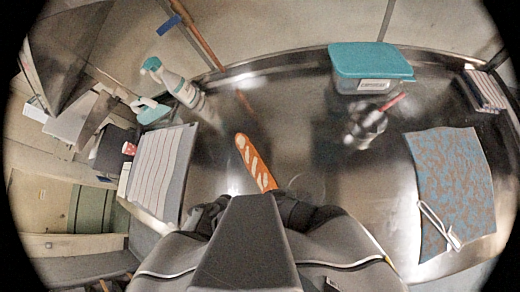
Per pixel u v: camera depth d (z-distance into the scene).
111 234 1.292
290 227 0.060
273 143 0.323
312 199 0.250
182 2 0.212
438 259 0.104
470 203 0.104
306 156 0.286
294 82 0.373
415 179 0.186
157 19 0.240
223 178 0.332
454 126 0.169
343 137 0.273
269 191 0.090
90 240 0.929
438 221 0.134
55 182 0.902
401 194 0.189
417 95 0.234
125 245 1.452
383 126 0.221
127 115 0.807
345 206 0.224
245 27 0.297
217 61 0.376
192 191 0.349
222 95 0.456
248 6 0.240
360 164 0.241
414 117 0.223
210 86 0.500
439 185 0.156
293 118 0.330
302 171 0.278
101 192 1.790
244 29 0.303
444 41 0.158
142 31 0.261
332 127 0.290
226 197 0.119
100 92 0.494
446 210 0.132
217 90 0.479
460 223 0.105
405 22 0.180
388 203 0.194
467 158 0.134
